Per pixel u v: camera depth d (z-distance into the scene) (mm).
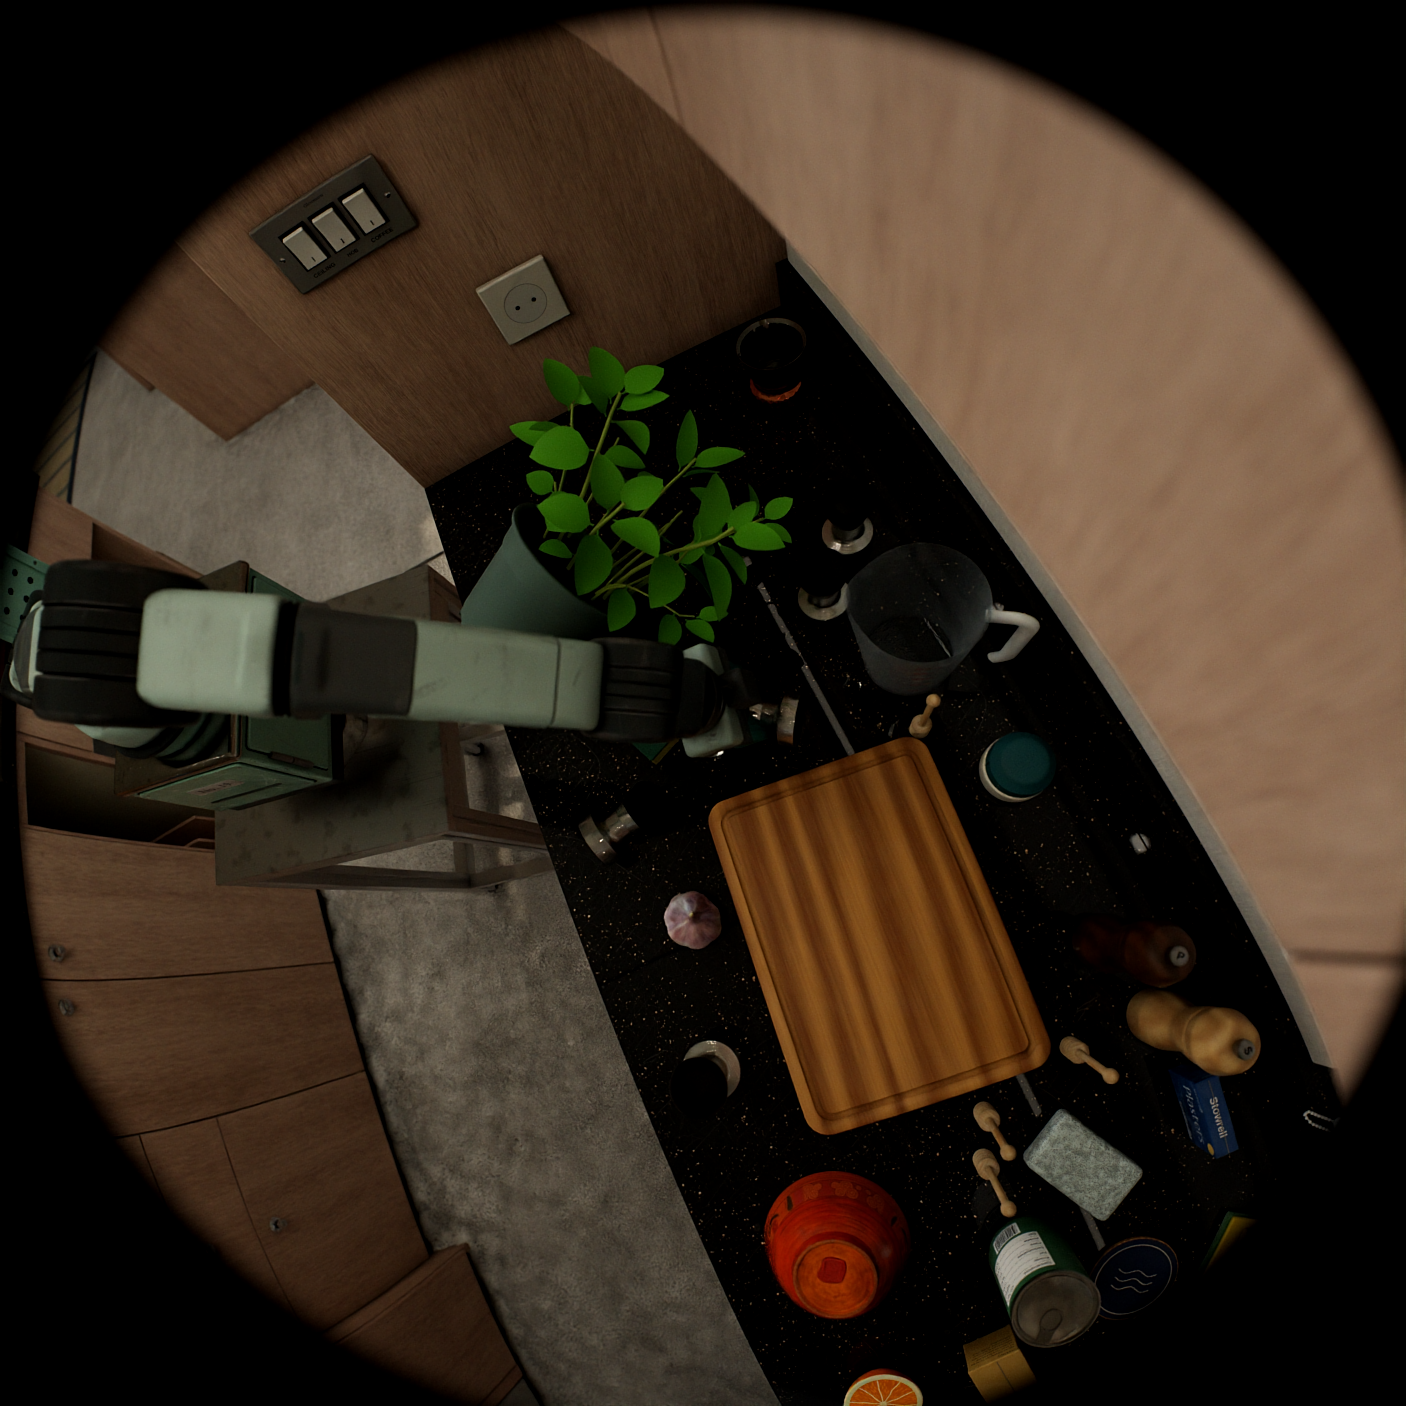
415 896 1697
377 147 484
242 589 711
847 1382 519
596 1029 1521
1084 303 114
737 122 210
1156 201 84
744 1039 623
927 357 184
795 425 790
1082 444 138
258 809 906
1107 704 571
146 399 2607
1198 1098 489
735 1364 1265
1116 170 87
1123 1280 494
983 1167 532
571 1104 1487
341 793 884
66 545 1308
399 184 526
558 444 596
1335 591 91
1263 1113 512
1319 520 88
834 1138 585
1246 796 137
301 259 535
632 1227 1386
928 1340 518
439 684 378
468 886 1516
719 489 597
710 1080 539
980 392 167
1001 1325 509
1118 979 572
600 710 439
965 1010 577
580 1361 1319
